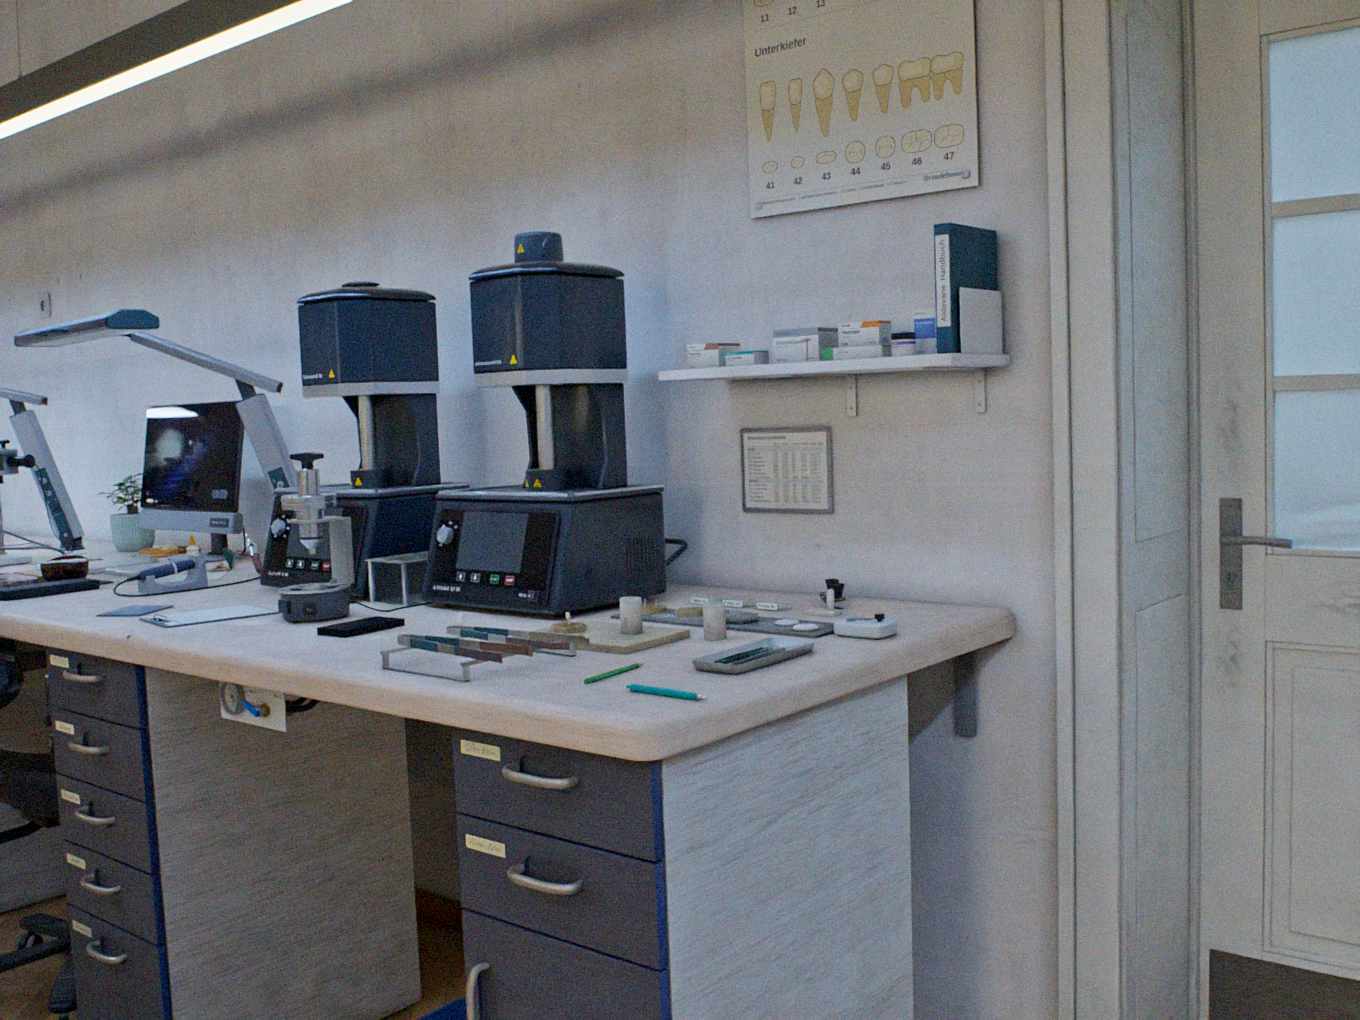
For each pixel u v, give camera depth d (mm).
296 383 3698
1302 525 2381
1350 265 2292
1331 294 2316
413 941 2971
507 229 3103
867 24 2430
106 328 2991
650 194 2815
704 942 1717
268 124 3686
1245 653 2447
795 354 2437
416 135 3284
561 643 1949
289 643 2262
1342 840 2366
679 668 1923
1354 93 2262
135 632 2443
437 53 3210
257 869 2658
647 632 2161
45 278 4633
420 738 3249
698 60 2703
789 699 1817
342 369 2837
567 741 1681
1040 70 2238
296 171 3618
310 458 2506
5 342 4884
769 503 2675
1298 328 2357
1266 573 2412
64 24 4406
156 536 4271
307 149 3578
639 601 2144
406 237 3340
